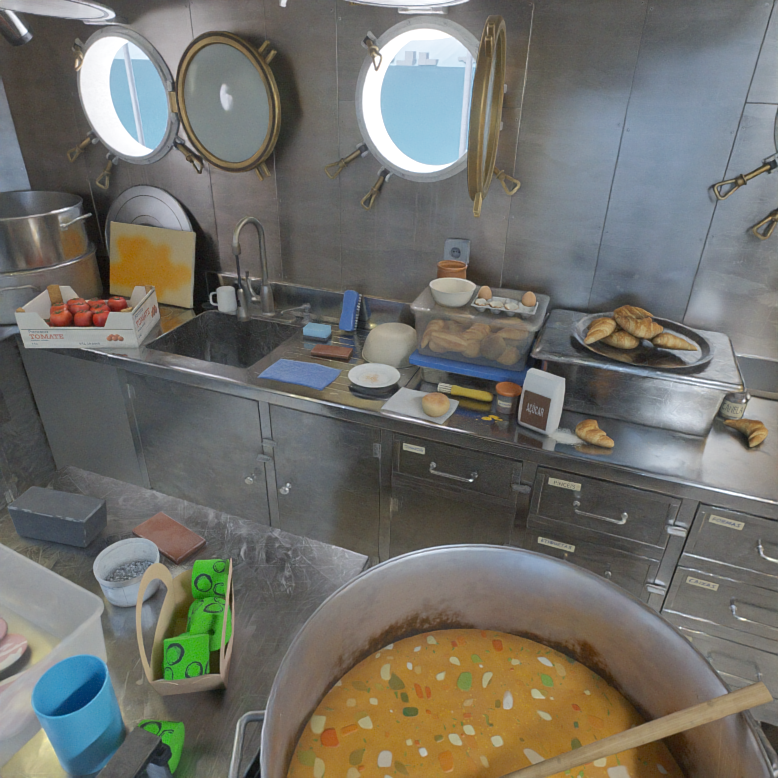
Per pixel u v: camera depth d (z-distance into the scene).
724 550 1.581
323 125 2.059
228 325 2.467
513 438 1.665
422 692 0.916
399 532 1.994
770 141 1.621
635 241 1.862
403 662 0.961
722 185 1.709
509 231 1.991
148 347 2.179
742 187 1.693
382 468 1.892
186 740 0.814
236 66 1.995
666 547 1.642
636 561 1.694
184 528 1.160
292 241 2.315
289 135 2.121
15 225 2.156
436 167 2.059
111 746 0.778
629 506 1.626
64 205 2.577
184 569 1.086
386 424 1.773
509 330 1.866
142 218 2.485
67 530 1.106
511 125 1.840
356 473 1.944
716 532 1.565
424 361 1.894
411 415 1.761
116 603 1.002
